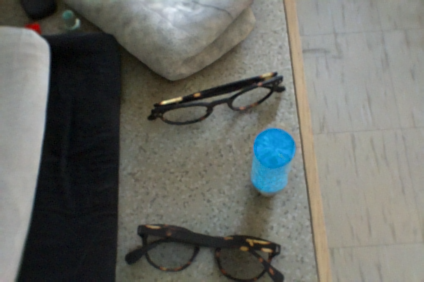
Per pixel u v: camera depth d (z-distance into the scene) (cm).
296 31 56.9
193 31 52.6
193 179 51.1
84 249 47.2
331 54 159.1
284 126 53.0
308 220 49.6
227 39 54.5
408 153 147.6
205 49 54.5
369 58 158.5
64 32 57.2
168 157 52.0
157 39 52.7
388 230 140.0
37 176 50.2
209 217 49.8
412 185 144.3
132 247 48.9
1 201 42.9
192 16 53.5
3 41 47.7
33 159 45.0
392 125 150.7
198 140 52.6
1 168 43.9
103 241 47.4
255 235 49.1
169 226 49.0
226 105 53.9
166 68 52.5
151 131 53.0
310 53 159.3
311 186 50.8
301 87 54.5
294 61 55.6
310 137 52.6
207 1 54.2
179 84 54.8
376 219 141.1
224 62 55.7
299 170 51.3
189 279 47.8
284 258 48.4
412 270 136.2
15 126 45.2
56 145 51.4
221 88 51.1
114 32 55.0
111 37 54.5
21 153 44.6
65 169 50.6
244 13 54.9
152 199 50.5
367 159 147.1
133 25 53.8
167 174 51.3
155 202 50.4
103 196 49.1
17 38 47.8
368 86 155.2
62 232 48.3
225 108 53.8
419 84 155.2
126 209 50.2
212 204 50.2
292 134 52.7
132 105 54.0
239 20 54.6
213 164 51.7
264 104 53.9
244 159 51.8
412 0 165.6
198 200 50.4
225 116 53.5
